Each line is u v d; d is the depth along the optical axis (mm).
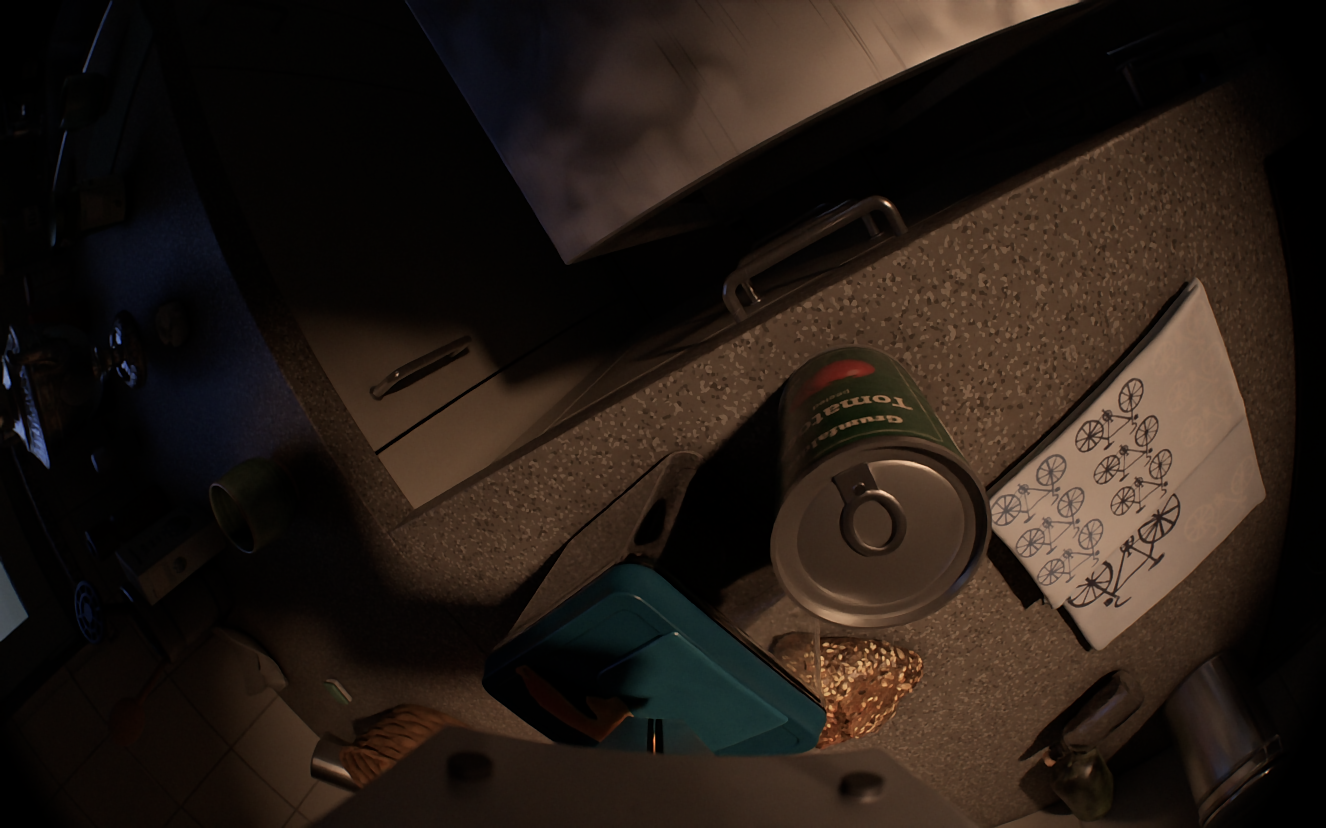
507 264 751
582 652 187
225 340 349
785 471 173
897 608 163
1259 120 110
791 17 186
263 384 352
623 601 170
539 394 680
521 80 225
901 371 212
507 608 364
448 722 456
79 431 326
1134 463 202
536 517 322
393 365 477
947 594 154
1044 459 215
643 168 231
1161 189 159
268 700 617
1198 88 137
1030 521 227
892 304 225
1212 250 156
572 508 312
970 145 790
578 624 180
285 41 465
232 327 341
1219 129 128
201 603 475
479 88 231
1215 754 166
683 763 64
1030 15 151
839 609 168
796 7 184
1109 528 216
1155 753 282
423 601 391
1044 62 740
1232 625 217
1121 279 184
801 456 165
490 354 624
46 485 399
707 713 181
